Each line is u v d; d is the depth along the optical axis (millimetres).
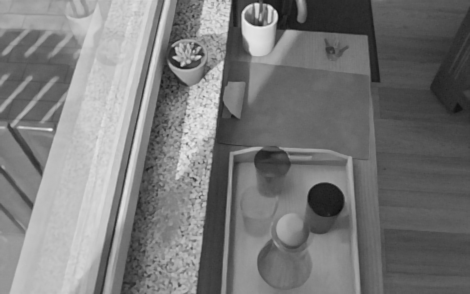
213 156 1097
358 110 1150
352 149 1099
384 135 2056
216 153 1101
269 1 2440
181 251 887
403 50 2285
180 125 1020
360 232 1005
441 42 2310
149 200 937
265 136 1118
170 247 891
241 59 1233
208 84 1071
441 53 2276
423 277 1755
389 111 2115
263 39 1185
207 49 1120
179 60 1023
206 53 1028
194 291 850
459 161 1990
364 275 960
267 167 1076
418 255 1797
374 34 2331
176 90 1064
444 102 2086
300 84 1189
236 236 998
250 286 947
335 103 1161
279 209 1027
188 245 892
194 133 1010
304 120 1138
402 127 2074
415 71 2223
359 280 921
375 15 2398
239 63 1223
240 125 1133
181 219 917
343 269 961
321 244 988
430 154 2008
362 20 2373
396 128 2072
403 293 1728
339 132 1121
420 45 2301
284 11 1380
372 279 956
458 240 1822
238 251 983
